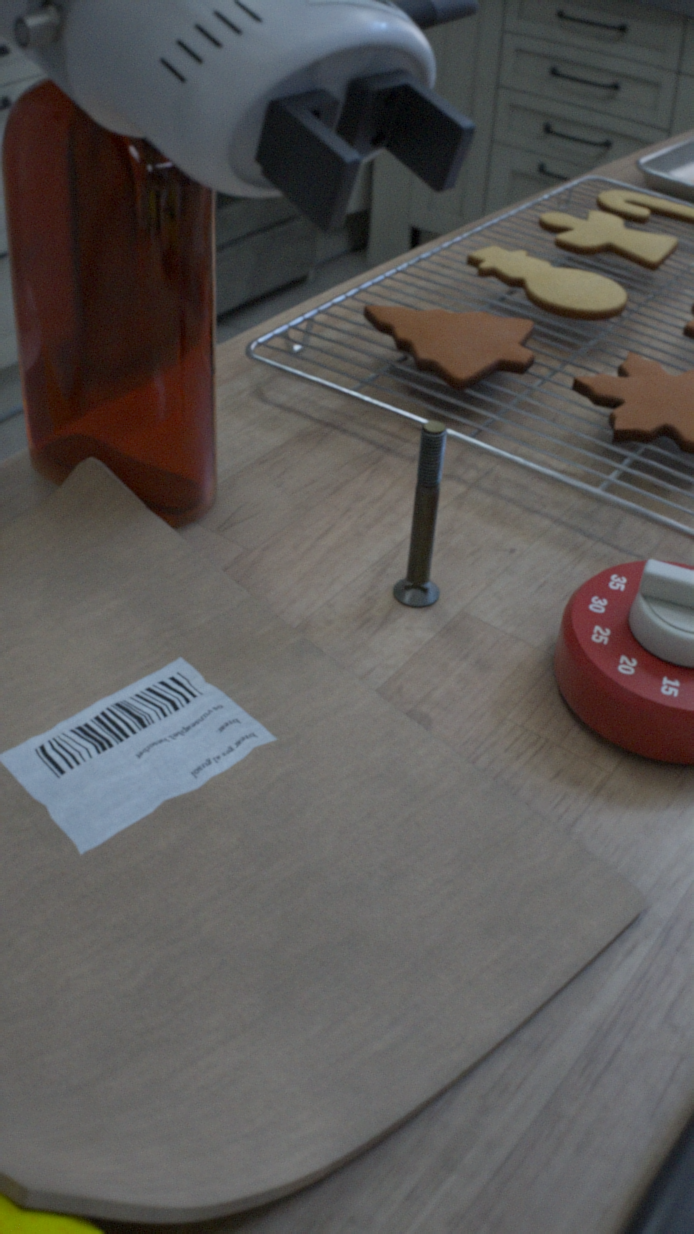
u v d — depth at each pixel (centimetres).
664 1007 29.3
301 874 32.0
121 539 43.2
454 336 54.4
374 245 293.3
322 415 53.0
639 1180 25.1
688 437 48.2
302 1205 24.5
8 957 28.9
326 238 295.4
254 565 43.8
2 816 32.8
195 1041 27.3
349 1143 24.8
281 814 33.7
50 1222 18.4
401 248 288.6
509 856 32.9
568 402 51.6
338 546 45.0
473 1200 24.7
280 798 34.2
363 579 43.5
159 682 37.8
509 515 47.4
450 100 256.9
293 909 31.1
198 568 42.2
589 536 46.5
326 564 44.1
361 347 58.8
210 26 21.6
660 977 30.1
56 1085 25.6
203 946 29.8
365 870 32.3
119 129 26.8
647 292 67.6
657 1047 28.3
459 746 36.9
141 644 39.2
